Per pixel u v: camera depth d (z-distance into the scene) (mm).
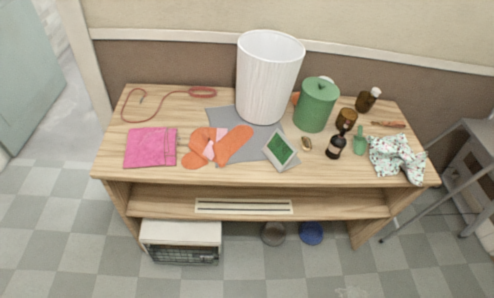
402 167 960
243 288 1341
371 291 1378
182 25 957
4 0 1488
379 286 1399
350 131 1080
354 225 1540
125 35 961
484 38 1012
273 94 906
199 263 1358
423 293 1385
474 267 1513
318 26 979
